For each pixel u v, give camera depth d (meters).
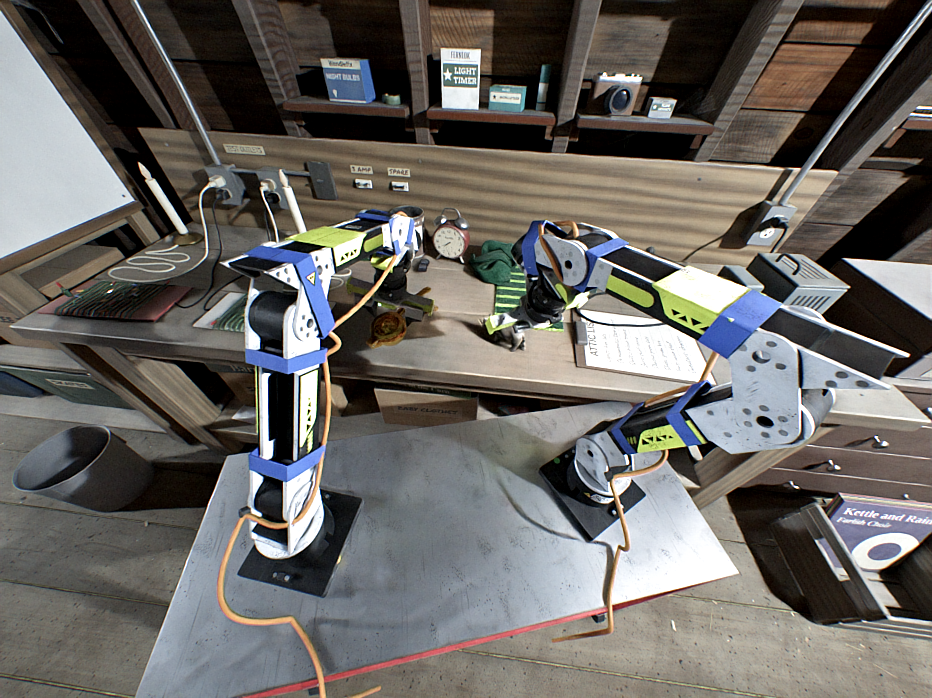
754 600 1.049
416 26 0.737
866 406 0.667
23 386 1.353
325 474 0.603
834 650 0.969
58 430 1.405
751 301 0.287
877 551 1.065
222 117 1.075
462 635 0.448
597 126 0.826
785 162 0.996
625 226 1.018
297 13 0.842
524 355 0.743
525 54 0.857
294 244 0.386
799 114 0.896
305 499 0.449
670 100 0.827
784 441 0.271
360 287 0.657
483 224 1.064
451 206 1.034
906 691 0.911
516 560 0.513
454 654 0.937
